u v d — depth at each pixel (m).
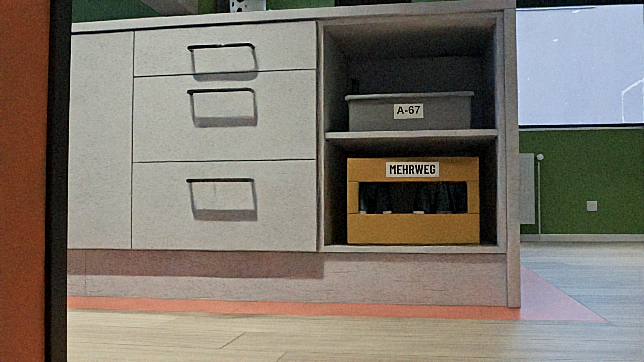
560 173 5.356
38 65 0.620
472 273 1.852
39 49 0.621
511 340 1.356
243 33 1.966
